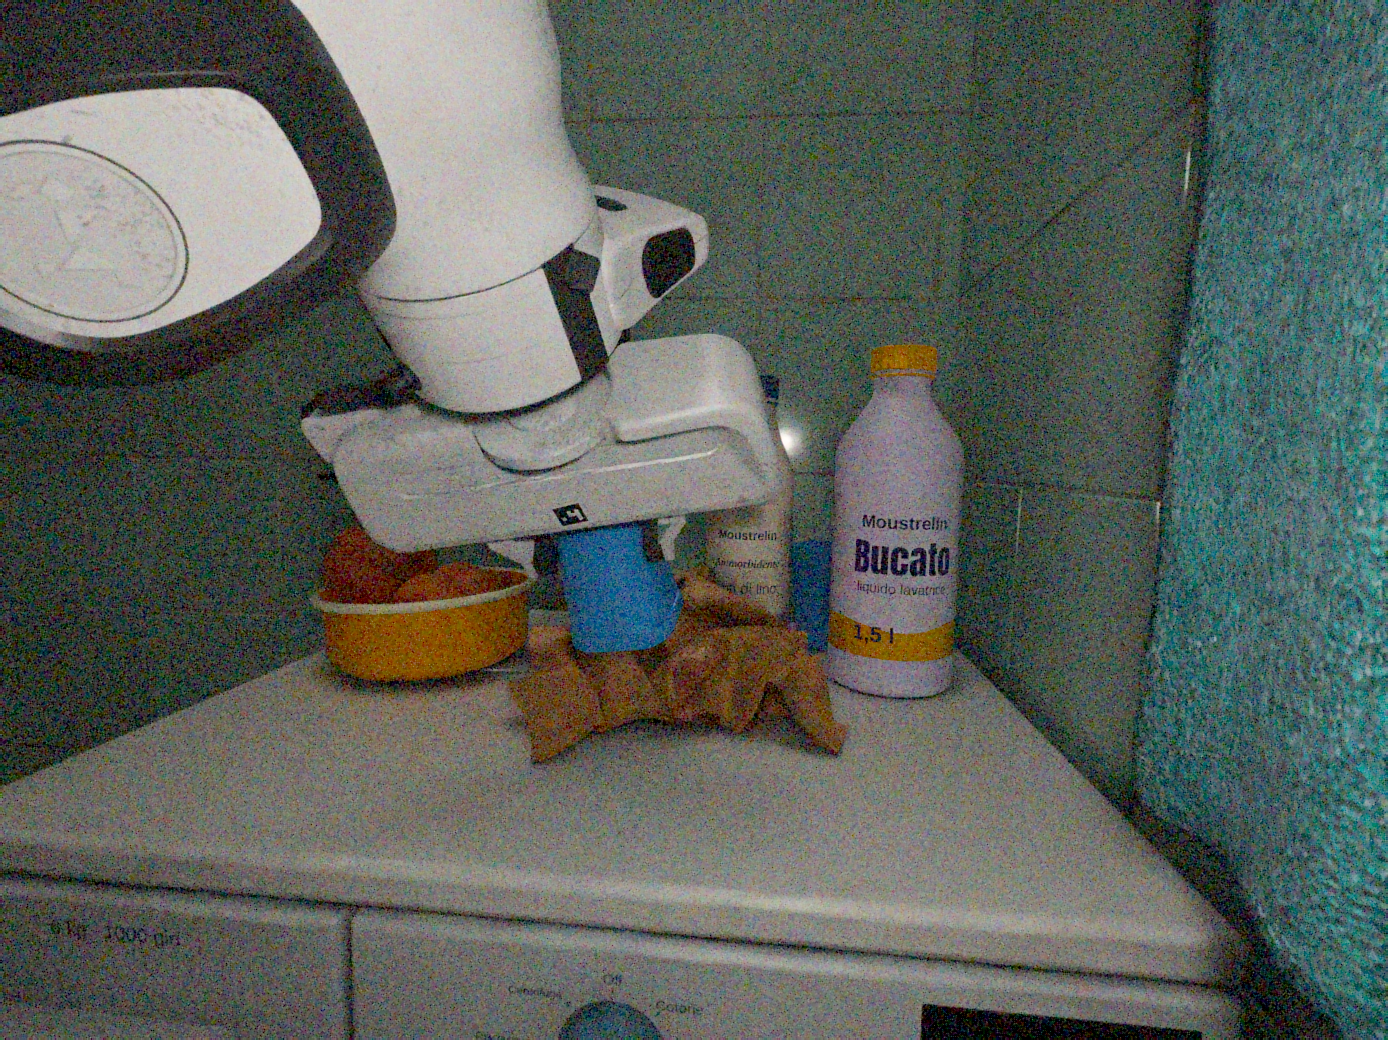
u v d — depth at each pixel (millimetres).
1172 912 283
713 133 795
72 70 127
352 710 482
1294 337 154
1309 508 145
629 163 808
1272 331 163
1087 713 442
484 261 204
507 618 559
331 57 156
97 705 948
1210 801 189
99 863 317
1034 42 575
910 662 524
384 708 487
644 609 387
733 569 574
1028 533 551
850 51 772
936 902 286
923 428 517
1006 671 591
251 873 309
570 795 369
